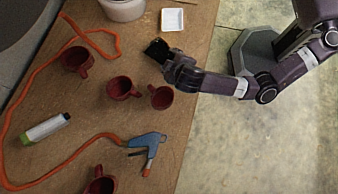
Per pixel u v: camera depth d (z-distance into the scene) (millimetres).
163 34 1427
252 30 2257
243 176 2085
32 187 1104
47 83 1222
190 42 1453
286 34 2015
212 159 2062
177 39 1439
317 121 2411
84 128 1201
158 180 1209
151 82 1330
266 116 2288
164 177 1218
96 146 1191
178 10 1457
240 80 1065
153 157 1210
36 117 1174
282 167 2189
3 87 1174
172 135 1278
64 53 1204
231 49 2200
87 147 1182
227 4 2557
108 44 1338
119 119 1243
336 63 2690
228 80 1021
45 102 1198
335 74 2640
